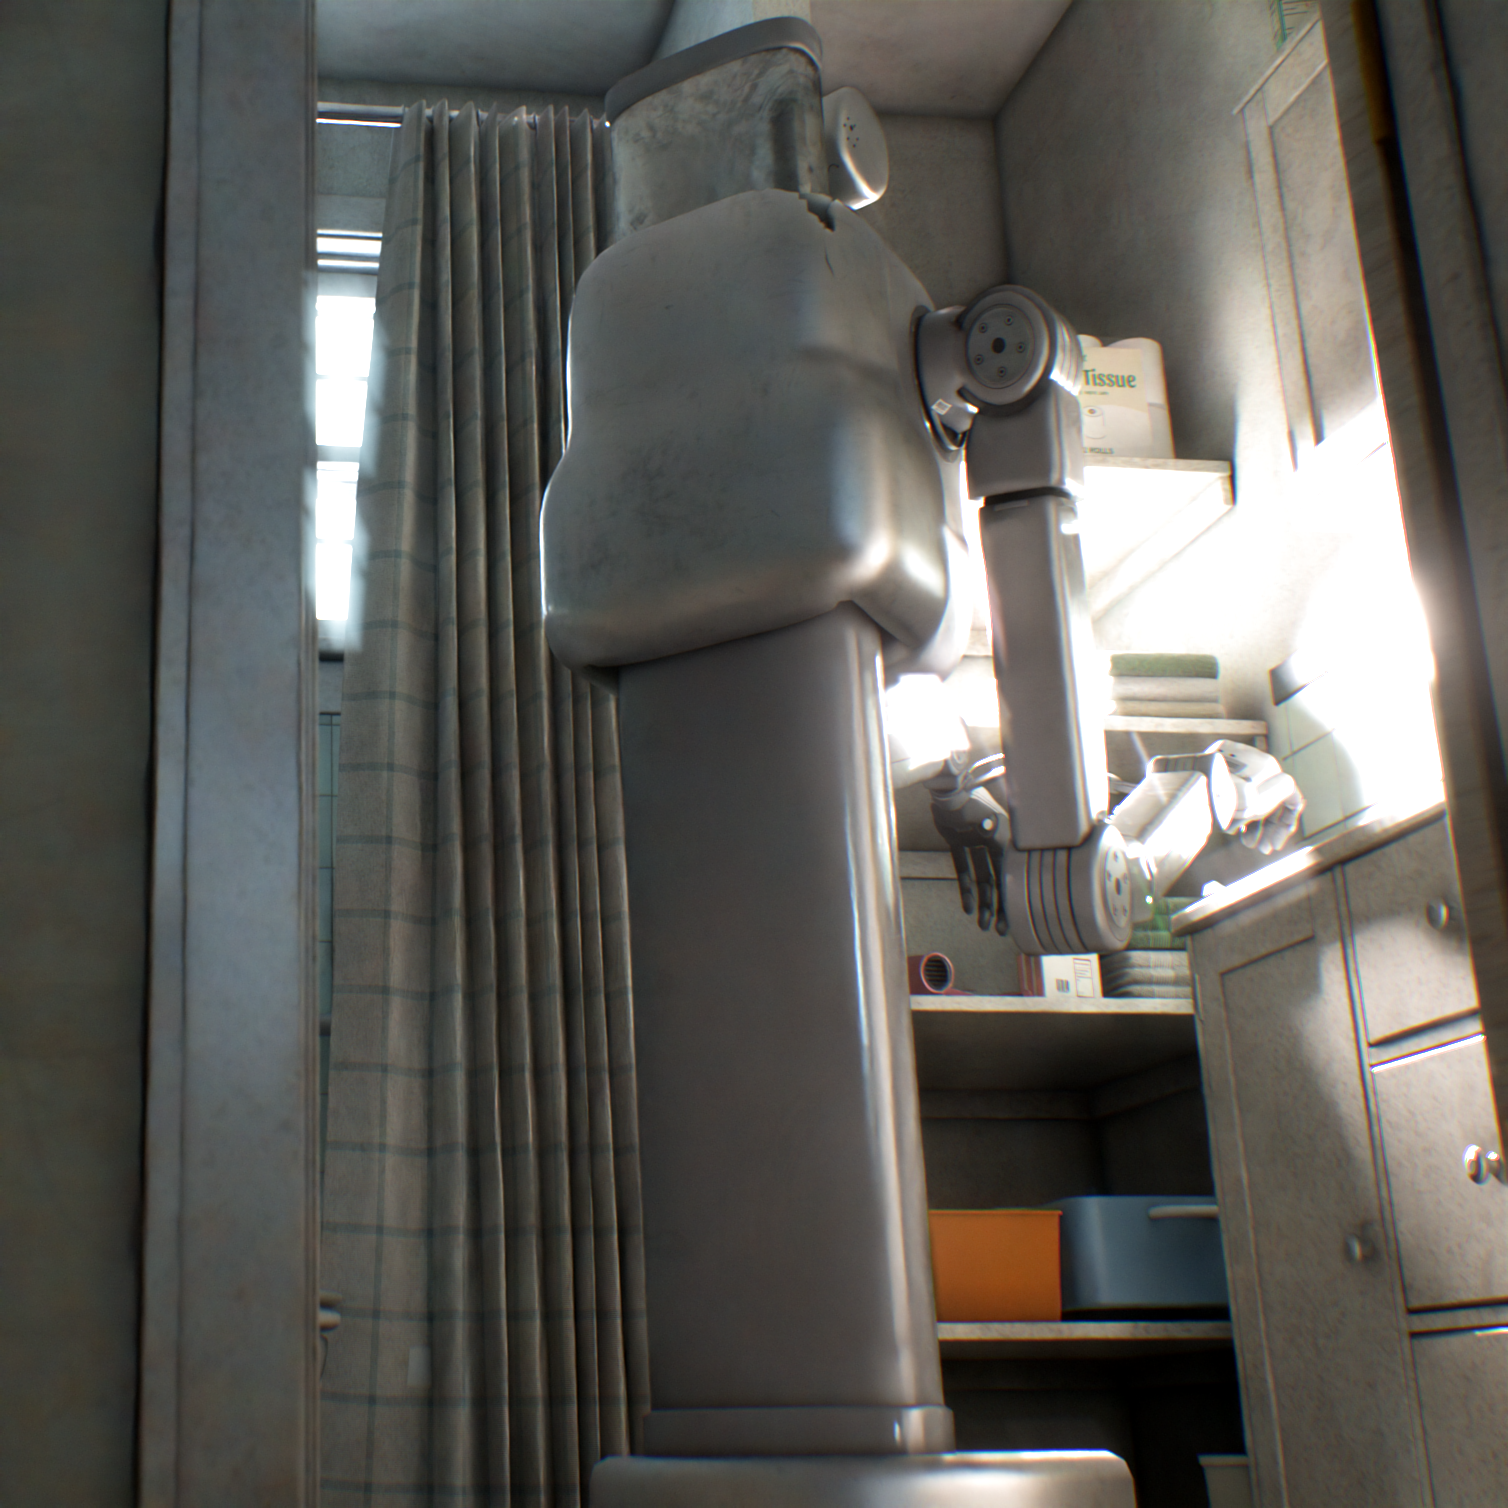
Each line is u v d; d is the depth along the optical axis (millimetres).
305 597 1087
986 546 2232
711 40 2311
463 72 4253
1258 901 2665
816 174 2239
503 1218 2909
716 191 2265
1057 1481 1827
